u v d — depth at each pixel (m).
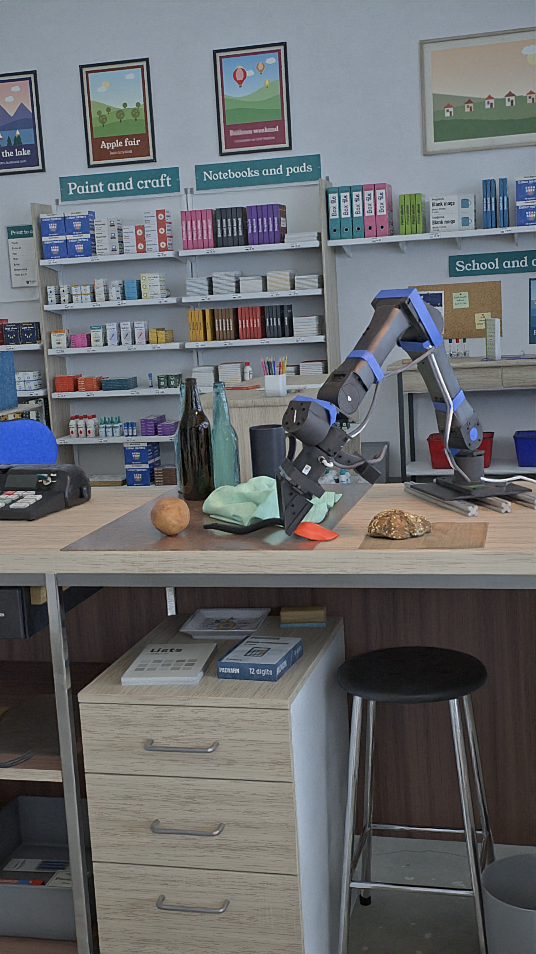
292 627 2.572
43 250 7.948
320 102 7.684
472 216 7.303
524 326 7.603
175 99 7.917
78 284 8.263
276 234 7.546
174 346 7.811
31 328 8.065
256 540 2.135
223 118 7.849
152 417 8.034
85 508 2.594
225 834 2.196
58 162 8.195
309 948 2.250
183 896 2.240
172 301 7.762
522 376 7.145
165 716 2.186
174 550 2.104
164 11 7.836
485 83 7.405
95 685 2.263
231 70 7.783
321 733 2.390
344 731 2.626
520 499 2.341
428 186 7.604
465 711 2.516
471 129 7.471
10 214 8.348
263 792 2.163
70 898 2.356
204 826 2.204
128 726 2.209
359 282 7.817
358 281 7.818
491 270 7.584
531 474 7.748
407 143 7.591
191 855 2.221
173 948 2.265
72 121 8.120
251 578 2.083
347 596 2.719
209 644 2.427
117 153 8.070
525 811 2.700
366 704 2.752
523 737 2.672
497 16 7.331
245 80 7.771
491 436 7.605
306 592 2.742
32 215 7.916
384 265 7.758
